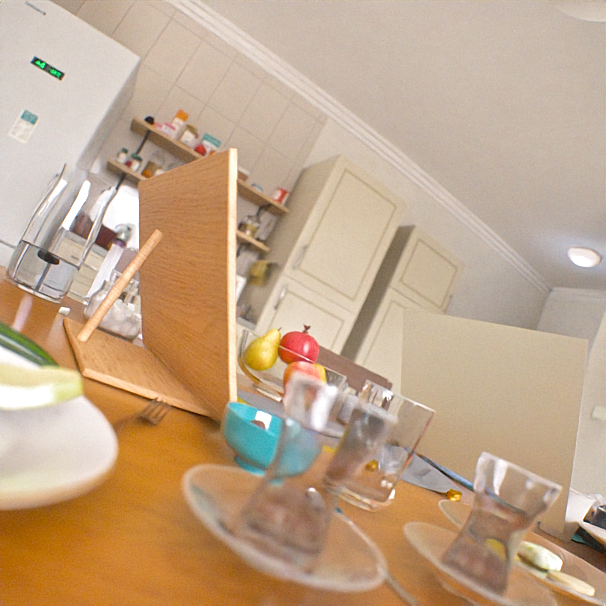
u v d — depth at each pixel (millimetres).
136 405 362
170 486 237
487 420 732
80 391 226
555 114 2300
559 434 604
